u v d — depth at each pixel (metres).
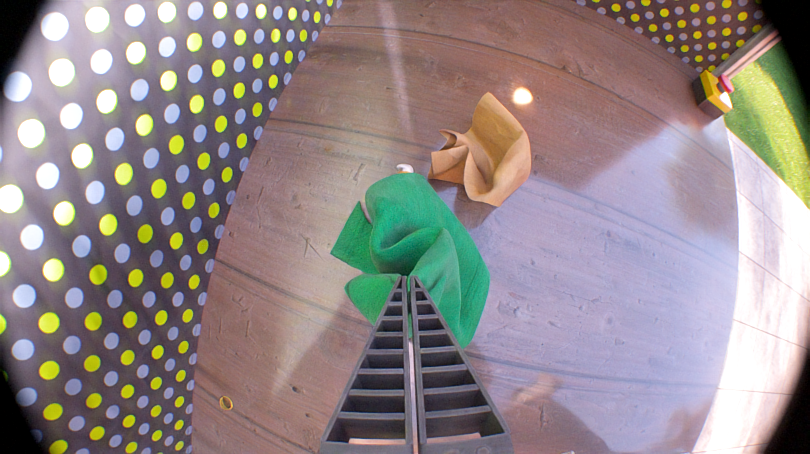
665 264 0.265
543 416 0.251
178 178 0.229
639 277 0.268
